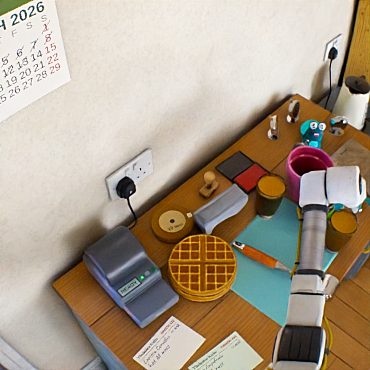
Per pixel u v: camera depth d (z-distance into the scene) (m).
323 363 0.670
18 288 1.020
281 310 0.988
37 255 1.009
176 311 1.009
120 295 0.966
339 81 1.960
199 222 1.133
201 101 1.167
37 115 0.788
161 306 0.979
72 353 1.449
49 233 0.999
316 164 1.209
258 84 1.352
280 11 1.211
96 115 0.906
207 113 1.222
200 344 0.943
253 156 1.348
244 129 1.449
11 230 0.897
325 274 0.998
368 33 1.640
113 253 0.987
